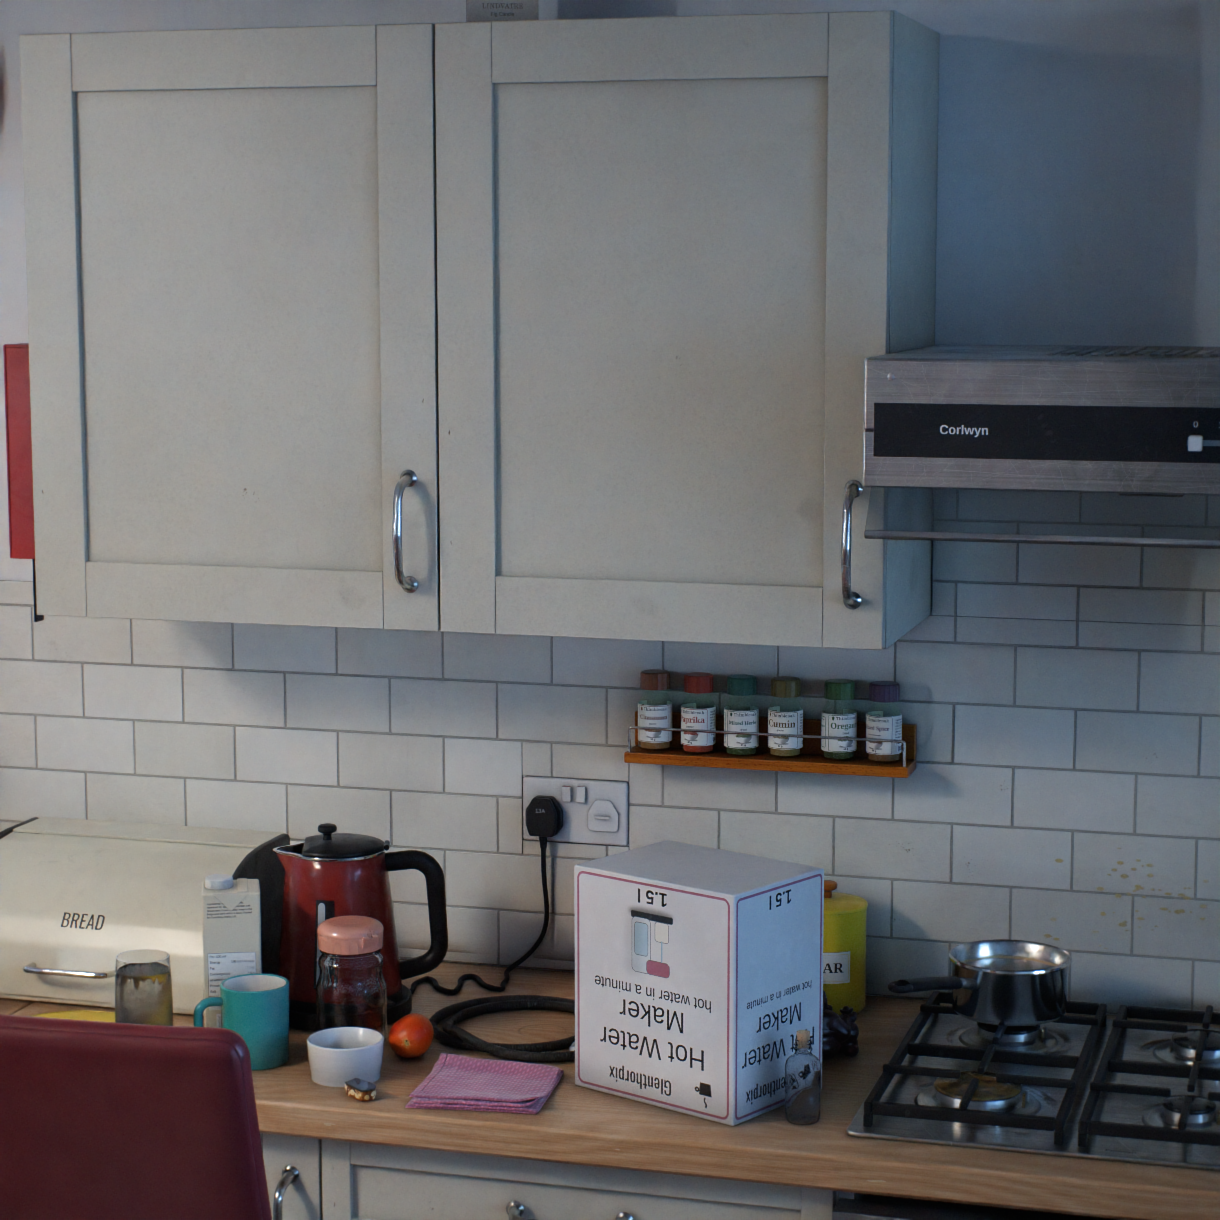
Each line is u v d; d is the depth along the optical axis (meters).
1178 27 3.129
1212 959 3.256
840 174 2.934
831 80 2.924
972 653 3.291
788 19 2.929
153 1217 2.040
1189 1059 3.085
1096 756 3.264
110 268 3.210
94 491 3.256
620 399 3.049
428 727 3.512
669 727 3.374
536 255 3.055
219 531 3.214
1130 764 3.253
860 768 3.287
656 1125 2.880
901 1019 3.280
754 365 2.998
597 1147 2.856
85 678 3.649
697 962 2.882
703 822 3.420
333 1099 2.970
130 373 3.221
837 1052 3.112
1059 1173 2.727
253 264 3.157
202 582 3.221
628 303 3.031
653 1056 2.938
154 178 3.179
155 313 3.201
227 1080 1.978
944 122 3.222
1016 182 3.207
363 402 3.139
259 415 3.180
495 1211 2.953
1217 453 2.720
